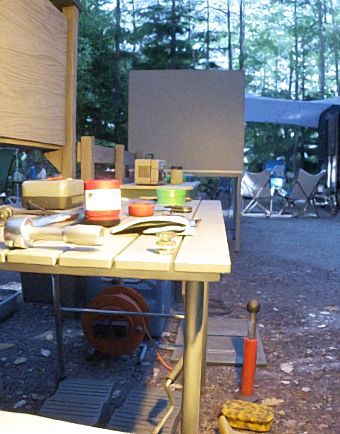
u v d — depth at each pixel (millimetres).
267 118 10151
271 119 10313
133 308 1613
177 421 1195
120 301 1615
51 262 476
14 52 1434
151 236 622
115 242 566
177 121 3886
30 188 975
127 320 1612
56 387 1417
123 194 2530
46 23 1695
